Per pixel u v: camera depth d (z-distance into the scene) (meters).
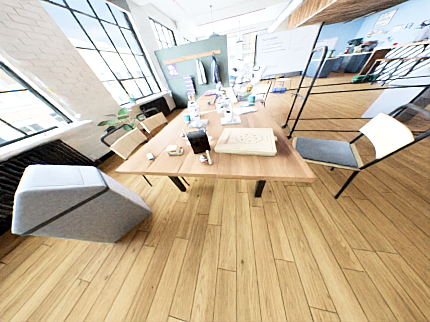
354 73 5.618
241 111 1.213
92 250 0.928
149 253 0.862
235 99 1.751
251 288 0.663
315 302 0.597
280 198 1.069
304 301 0.604
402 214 0.849
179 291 0.690
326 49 1.040
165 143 0.876
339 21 5.729
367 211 0.894
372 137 0.790
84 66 1.804
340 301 0.590
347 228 0.825
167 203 1.185
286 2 3.901
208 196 1.187
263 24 6.301
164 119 1.709
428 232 0.753
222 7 4.070
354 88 3.613
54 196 0.565
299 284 0.651
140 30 2.891
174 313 0.628
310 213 0.935
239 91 2.262
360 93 3.154
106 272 0.806
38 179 0.586
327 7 3.664
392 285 0.608
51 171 0.680
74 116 1.683
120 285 0.744
